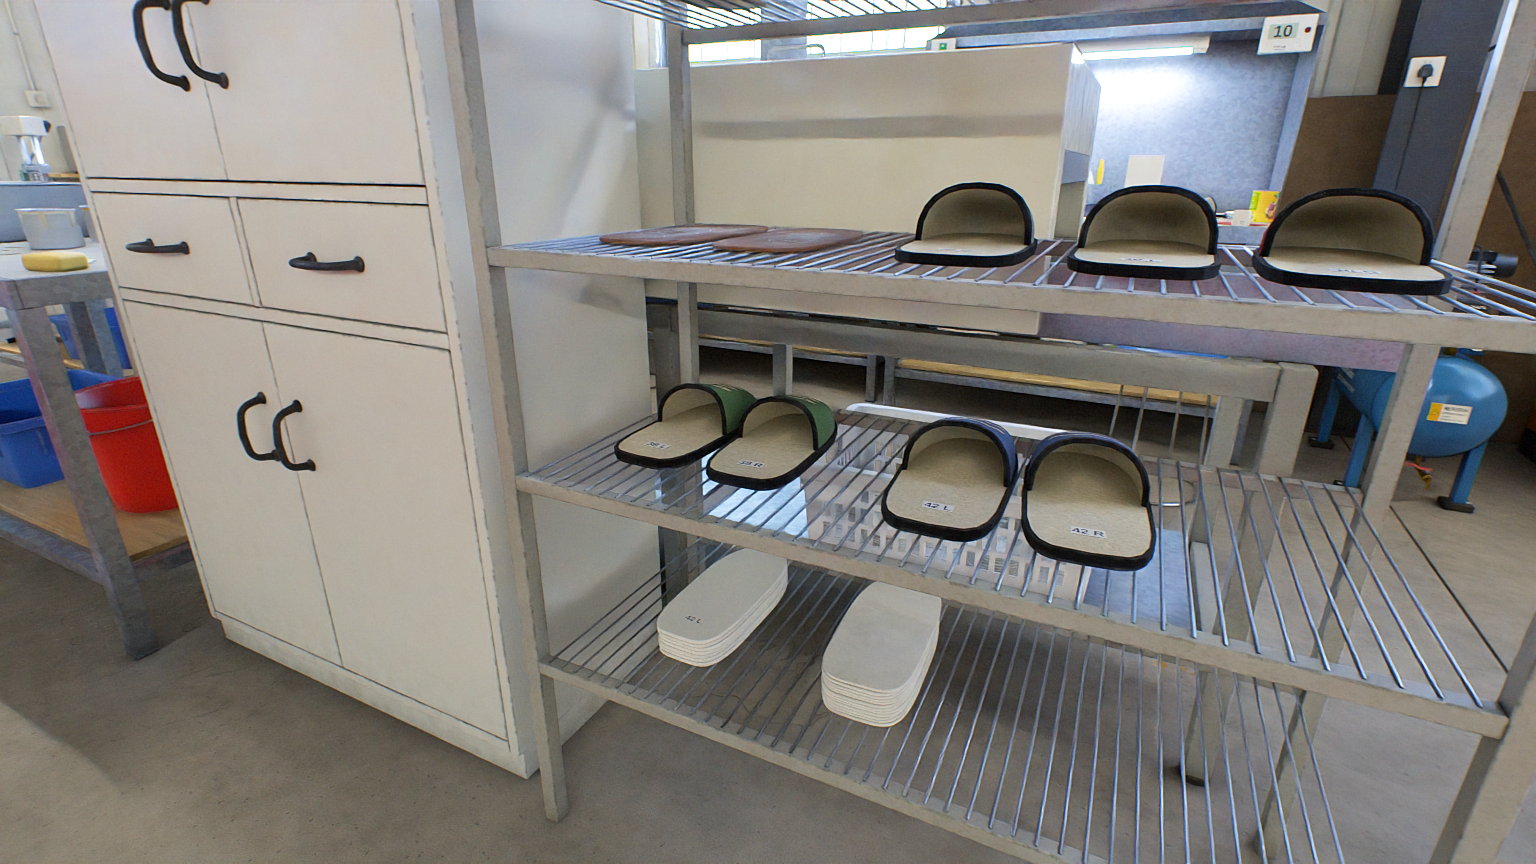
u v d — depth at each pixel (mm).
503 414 883
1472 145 738
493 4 890
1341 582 906
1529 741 515
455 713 1193
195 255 1127
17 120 2398
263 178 997
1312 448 2613
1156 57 2774
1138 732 881
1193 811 1131
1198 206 704
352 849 1059
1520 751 519
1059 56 943
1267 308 506
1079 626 638
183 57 927
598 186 1110
